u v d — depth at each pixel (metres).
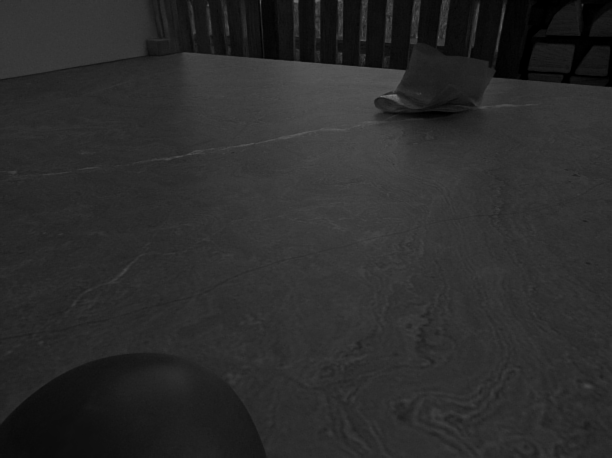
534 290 0.184
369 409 0.134
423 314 0.172
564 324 0.166
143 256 0.212
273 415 0.133
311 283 0.191
